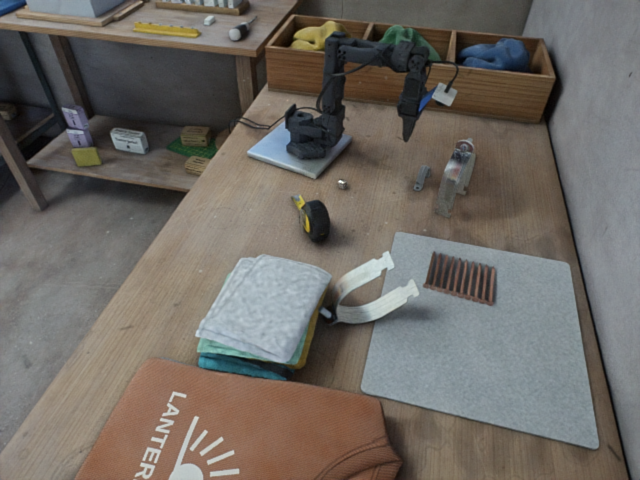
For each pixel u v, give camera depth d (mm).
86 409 600
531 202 925
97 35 1384
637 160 673
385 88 1175
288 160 993
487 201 925
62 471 545
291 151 1012
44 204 2098
